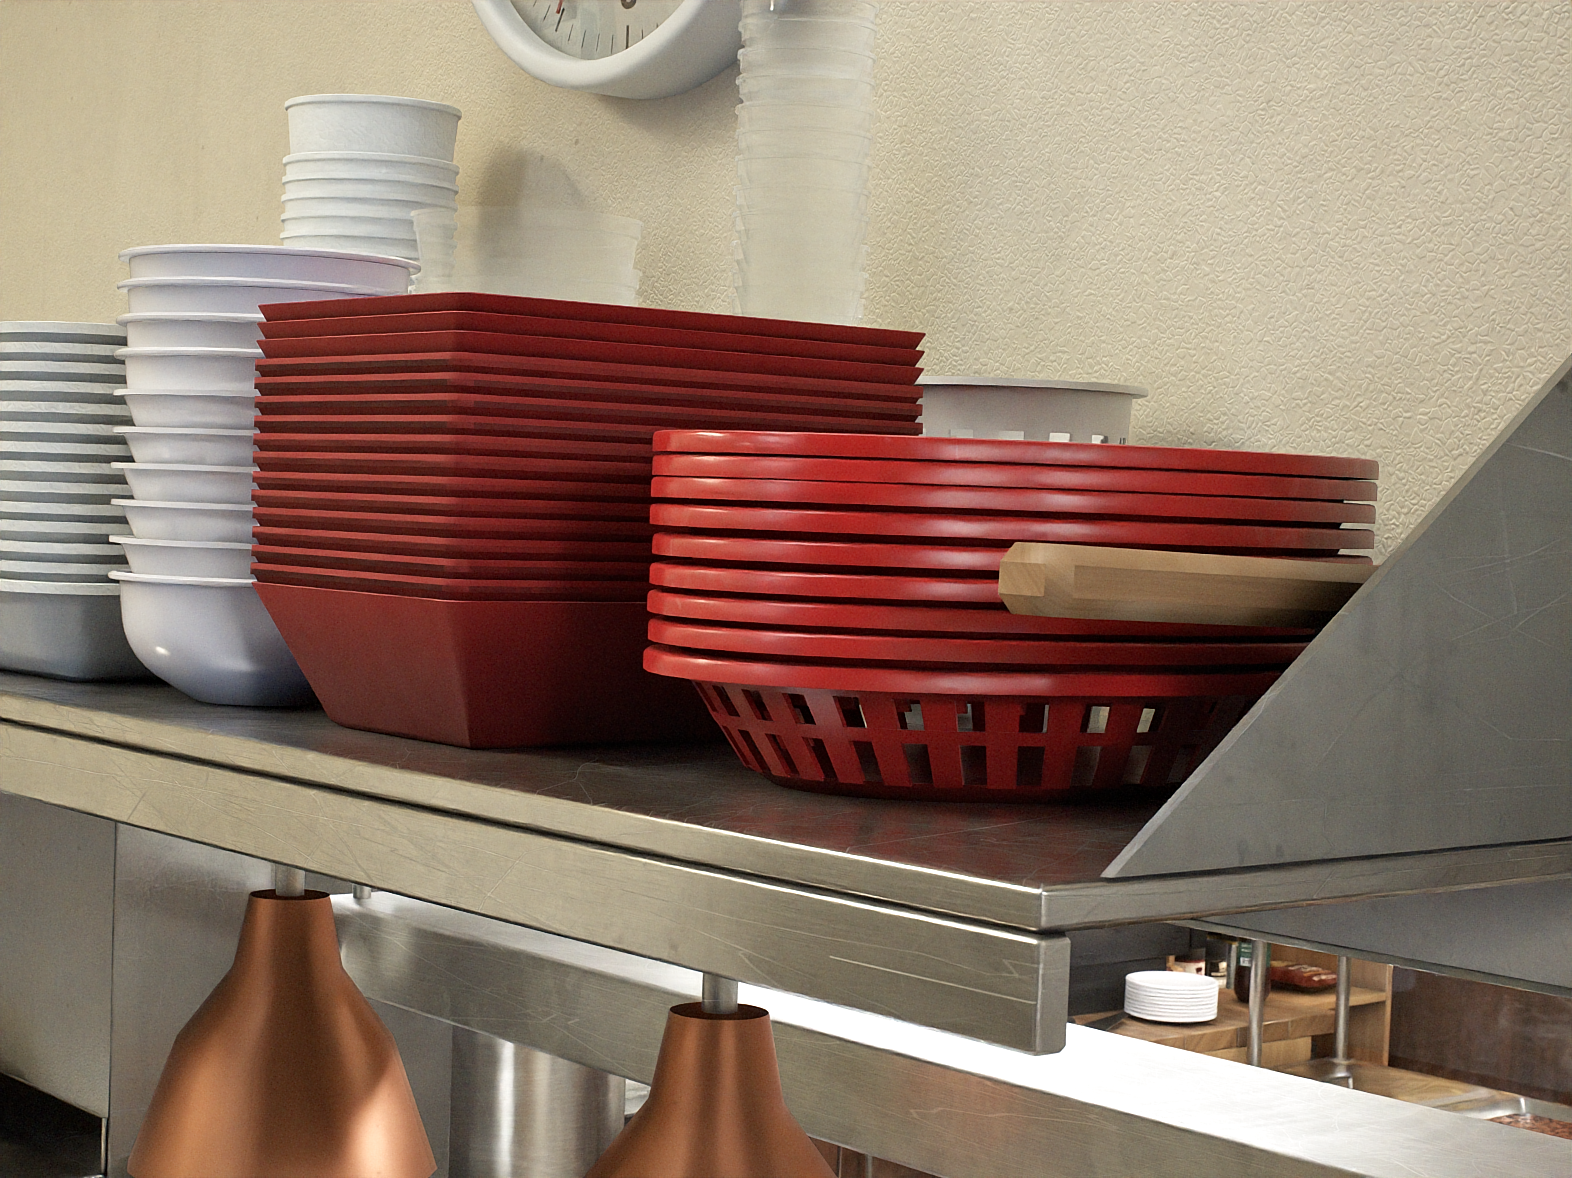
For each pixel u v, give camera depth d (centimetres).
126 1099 188.6
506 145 150.8
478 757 86.5
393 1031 239.8
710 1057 117.3
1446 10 102.2
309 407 92.0
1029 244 119.3
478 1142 252.3
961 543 75.7
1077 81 117.1
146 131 184.5
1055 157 118.1
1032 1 119.2
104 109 189.6
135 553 101.5
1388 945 104.1
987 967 63.1
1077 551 67.0
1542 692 74.0
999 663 75.9
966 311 122.3
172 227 181.5
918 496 74.4
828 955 67.4
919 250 124.7
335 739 90.7
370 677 91.5
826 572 76.1
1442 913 102.2
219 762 91.9
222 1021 145.1
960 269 122.6
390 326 88.2
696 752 91.0
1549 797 74.5
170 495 100.4
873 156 127.2
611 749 90.9
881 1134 153.4
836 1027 158.5
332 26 165.5
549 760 86.4
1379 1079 473.4
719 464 76.2
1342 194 106.0
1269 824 66.9
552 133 147.4
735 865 70.3
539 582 87.1
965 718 105.4
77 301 192.6
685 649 82.7
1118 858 63.9
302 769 87.4
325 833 86.3
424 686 88.9
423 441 86.3
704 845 71.3
